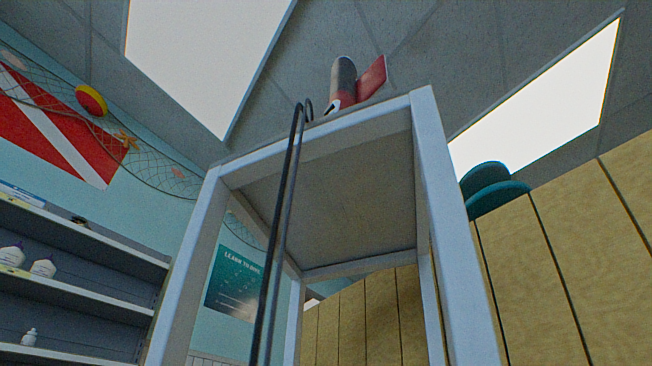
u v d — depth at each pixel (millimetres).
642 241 313
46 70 1047
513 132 1473
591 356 328
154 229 1371
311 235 450
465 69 1203
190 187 1601
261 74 1210
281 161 293
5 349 697
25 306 876
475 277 154
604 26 1004
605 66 1140
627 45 1075
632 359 297
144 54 1080
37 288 825
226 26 1016
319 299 2697
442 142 202
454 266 161
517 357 397
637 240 317
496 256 460
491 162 613
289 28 1051
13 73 950
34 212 798
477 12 1005
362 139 271
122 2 933
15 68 958
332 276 541
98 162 1181
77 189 1097
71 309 991
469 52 1137
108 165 1217
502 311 430
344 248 487
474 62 1174
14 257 773
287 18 1003
